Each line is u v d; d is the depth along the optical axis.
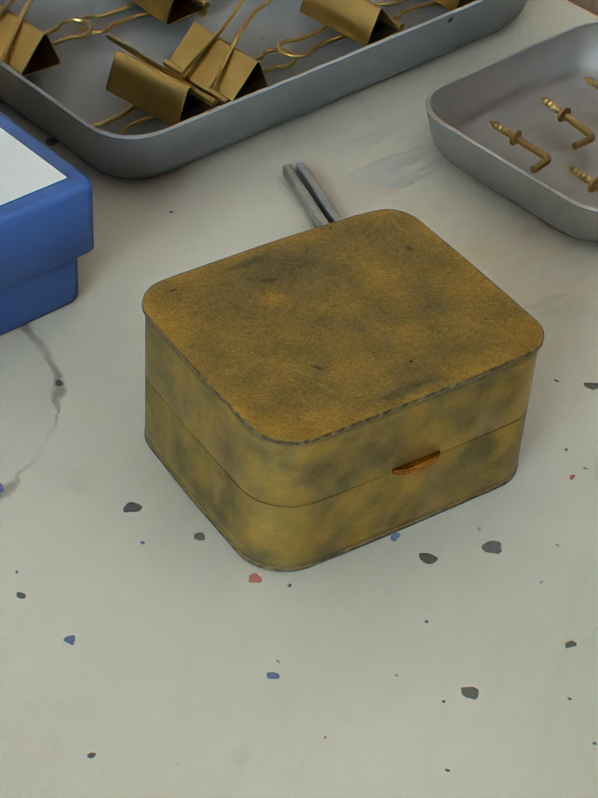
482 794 0.309
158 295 0.352
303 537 0.340
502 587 0.346
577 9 0.519
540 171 0.453
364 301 0.354
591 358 0.400
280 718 0.319
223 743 0.314
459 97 0.461
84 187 0.383
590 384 0.393
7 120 0.400
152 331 0.348
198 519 0.355
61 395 0.380
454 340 0.347
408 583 0.345
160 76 0.450
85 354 0.391
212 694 0.322
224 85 0.460
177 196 0.438
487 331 0.349
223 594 0.340
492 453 0.358
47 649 0.328
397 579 0.346
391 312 0.352
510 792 0.310
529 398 0.388
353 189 0.444
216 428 0.337
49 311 0.399
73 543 0.348
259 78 0.464
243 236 0.427
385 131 0.465
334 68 0.457
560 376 0.394
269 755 0.313
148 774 0.308
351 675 0.327
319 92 0.460
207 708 0.319
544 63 0.479
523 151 0.459
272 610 0.338
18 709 0.317
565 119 0.463
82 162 0.446
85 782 0.306
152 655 0.328
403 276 0.361
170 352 0.344
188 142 0.436
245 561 0.347
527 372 0.349
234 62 0.460
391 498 0.347
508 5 0.494
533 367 0.351
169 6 0.486
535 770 0.313
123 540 0.349
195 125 0.433
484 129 0.466
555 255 0.428
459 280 0.361
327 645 0.332
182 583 0.342
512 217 0.439
